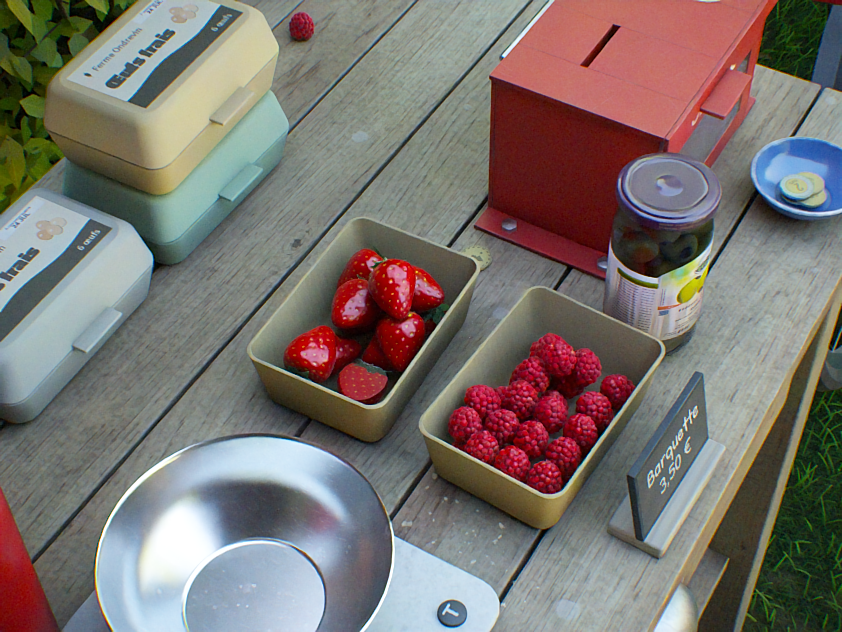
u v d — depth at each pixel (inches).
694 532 35.70
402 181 44.30
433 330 39.27
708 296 40.92
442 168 44.66
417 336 37.69
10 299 37.44
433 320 39.12
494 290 41.21
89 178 40.80
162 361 39.66
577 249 42.00
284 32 49.33
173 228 40.52
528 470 35.25
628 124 37.87
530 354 38.58
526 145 40.57
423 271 38.74
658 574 34.92
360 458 37.37
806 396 53.54
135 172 39.04
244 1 50.54
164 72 39.06
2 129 61.54
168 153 38.51
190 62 39.33
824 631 70.51
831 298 41.24
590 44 40.13
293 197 43.91
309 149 45.34
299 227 43.04
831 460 77.29
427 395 38.71
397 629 33.26
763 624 70.83
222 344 40.09
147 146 38.16
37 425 38.26
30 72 58.74
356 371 37.82
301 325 39.16
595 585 34.75
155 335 40.30
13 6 56.63
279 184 44.30
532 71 39.39
